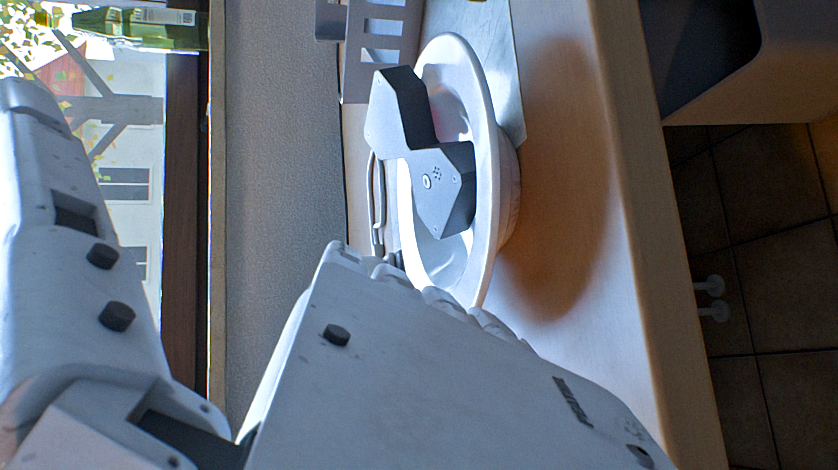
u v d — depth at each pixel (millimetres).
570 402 119
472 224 363
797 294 987
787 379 1008
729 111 852
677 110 829
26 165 103
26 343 67
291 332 108
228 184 1039
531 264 310
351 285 120
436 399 90
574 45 267
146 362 73
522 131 317
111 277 84
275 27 1140
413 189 363
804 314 976
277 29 1140
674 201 239
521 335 323
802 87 799
